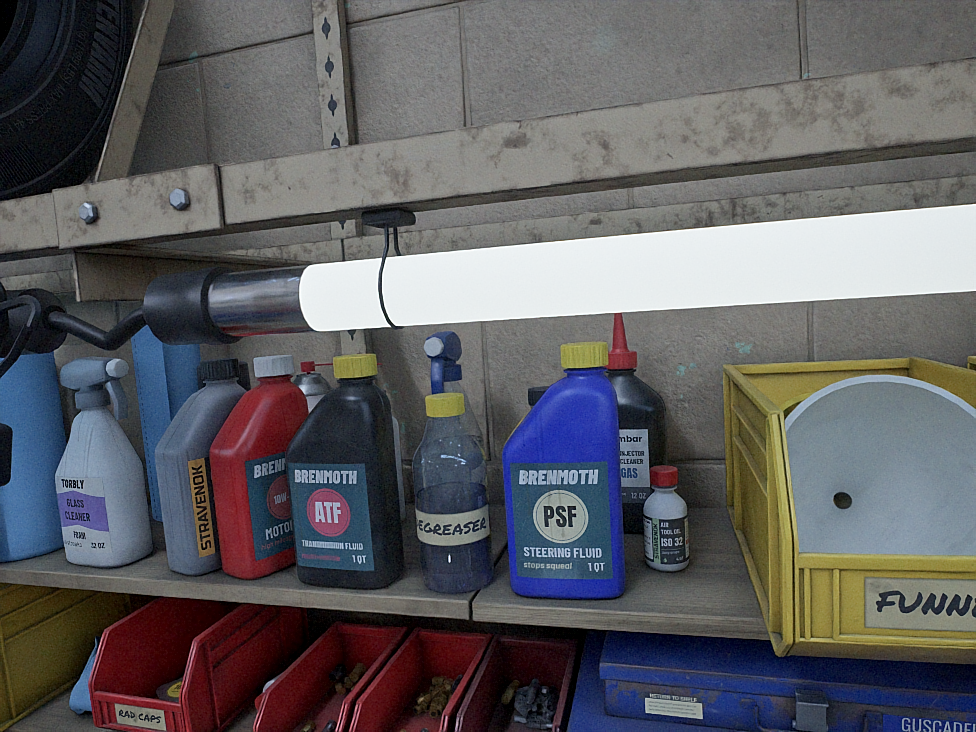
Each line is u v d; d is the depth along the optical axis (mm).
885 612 415
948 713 524
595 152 365
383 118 877
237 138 941
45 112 795
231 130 942
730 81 757
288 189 419
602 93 798
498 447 886
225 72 934
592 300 383
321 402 627
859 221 343
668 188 789
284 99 914
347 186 408
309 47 895
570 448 563
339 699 798
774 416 457
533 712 733
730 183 770
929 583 406
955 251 325
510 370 869
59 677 862
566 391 564
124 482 736
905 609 412
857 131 329
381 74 871
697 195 781
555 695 728
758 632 525
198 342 472
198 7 934
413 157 394
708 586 589
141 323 488
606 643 639
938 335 728
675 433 820
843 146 331
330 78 868
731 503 787
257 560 671
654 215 771
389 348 913
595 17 790
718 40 756
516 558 588
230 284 446
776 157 341
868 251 336
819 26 725
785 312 770
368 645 848
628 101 790
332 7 856
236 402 729
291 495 644
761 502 558
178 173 436
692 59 766
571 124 367
